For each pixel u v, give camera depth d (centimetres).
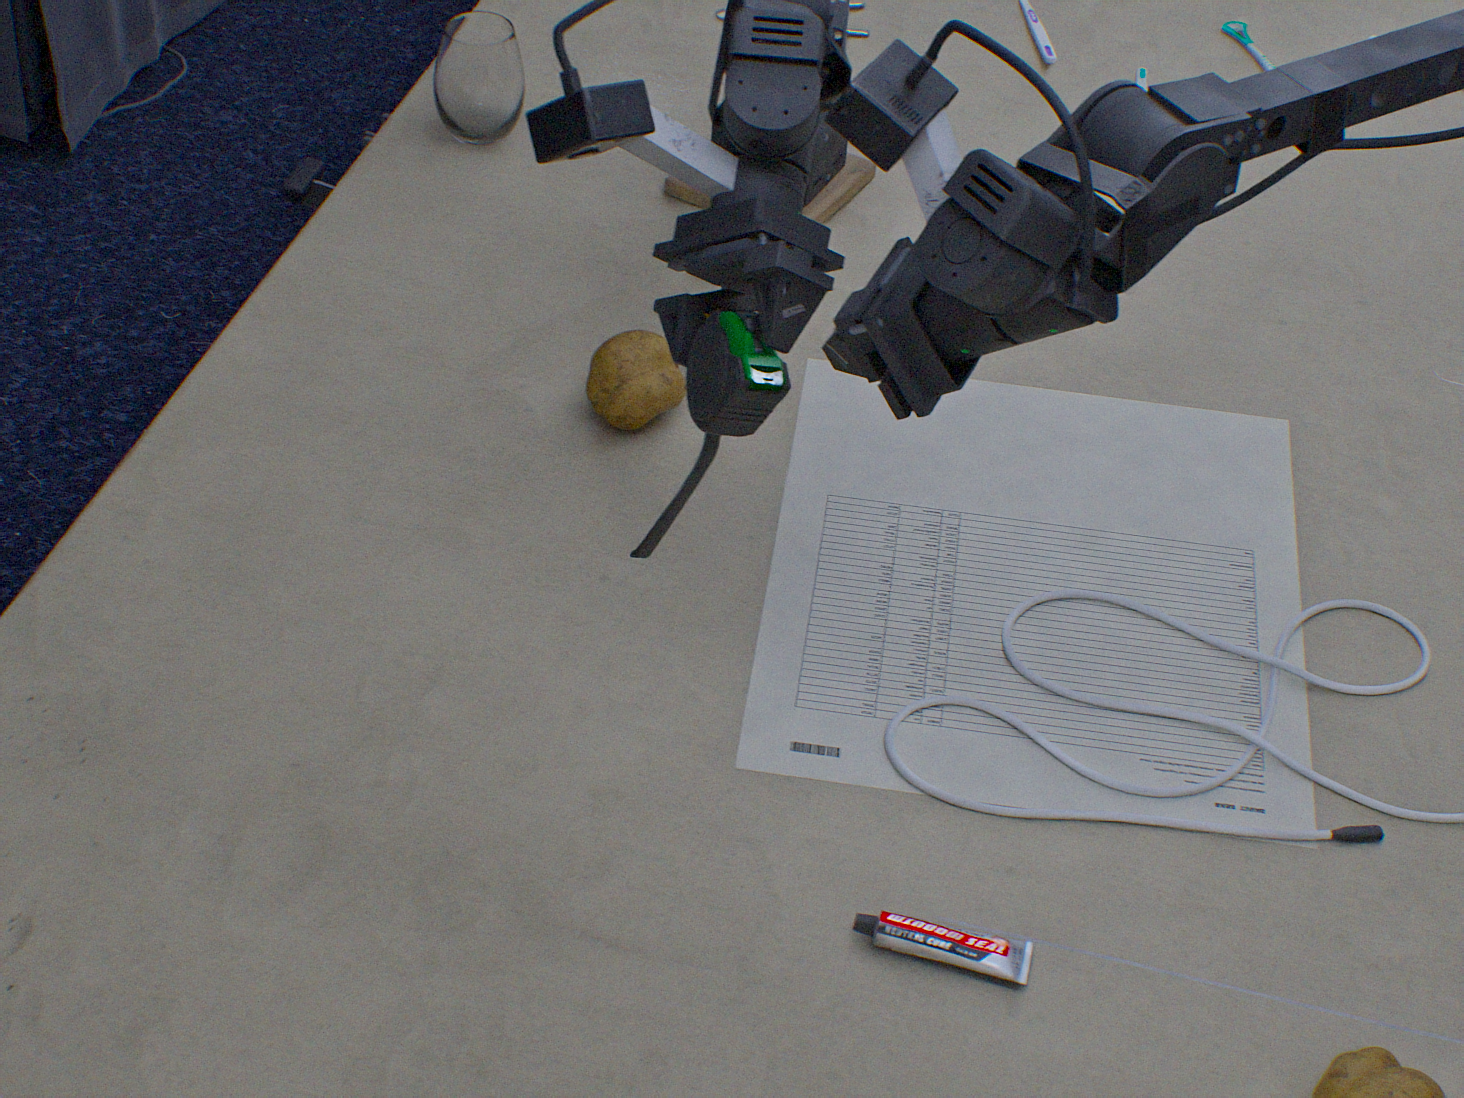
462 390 202.7
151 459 193.6
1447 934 164.9
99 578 182.8
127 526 187.4
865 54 248.0
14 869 161.4
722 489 195.2
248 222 365.2
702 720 175.7
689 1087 151.8
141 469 192.6
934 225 136.5
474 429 199.0
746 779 171.6
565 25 150.2
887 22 253.3
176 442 195.3
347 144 382.8
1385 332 217.2
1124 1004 158.8
